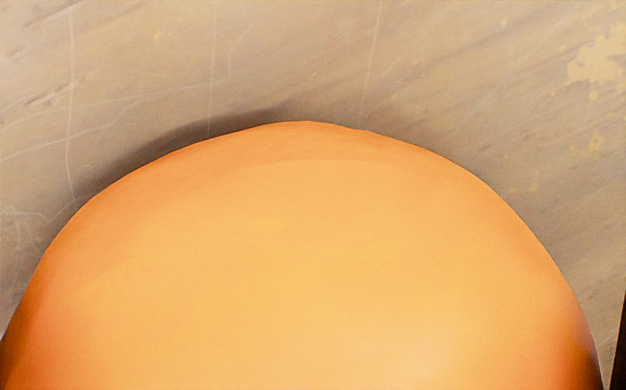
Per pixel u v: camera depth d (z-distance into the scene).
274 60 0.166
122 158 0.168
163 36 0.161
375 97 0.172
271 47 0.165
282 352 0.131
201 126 0.168
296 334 0.132
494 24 0.171
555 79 0.177
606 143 0.184
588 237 0.191
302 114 0.171
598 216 0.190
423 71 0.172
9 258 0.171
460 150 0.179
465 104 0.176
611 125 0.183
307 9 0.164
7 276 0.172
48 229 0.170
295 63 0.167
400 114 0.174
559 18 0.173
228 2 0.161
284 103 0.170
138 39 0.161
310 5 0.164
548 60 0.176
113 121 0.165
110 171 0.168
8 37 0.157
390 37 0.169
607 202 0.189
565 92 0.179
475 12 0.170
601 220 0.190
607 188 0.188
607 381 0.206
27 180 0.166
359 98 0.172
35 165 0.165
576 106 0.180
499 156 0.181
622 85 0.180
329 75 0.169
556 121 0.180
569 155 0.184
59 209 0.169
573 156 0.184
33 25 0.157
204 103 0.167
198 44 0.163
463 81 0.174
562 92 0.178
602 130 0.183
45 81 0.160
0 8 0.155
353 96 0.171
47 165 0.166
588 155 0.184
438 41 0.170
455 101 0.175
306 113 0.171
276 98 0.169
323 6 0.164
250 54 0.165
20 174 0.166
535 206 0.186
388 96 0.173
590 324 0.199
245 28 0.163
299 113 0.171
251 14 0.163
